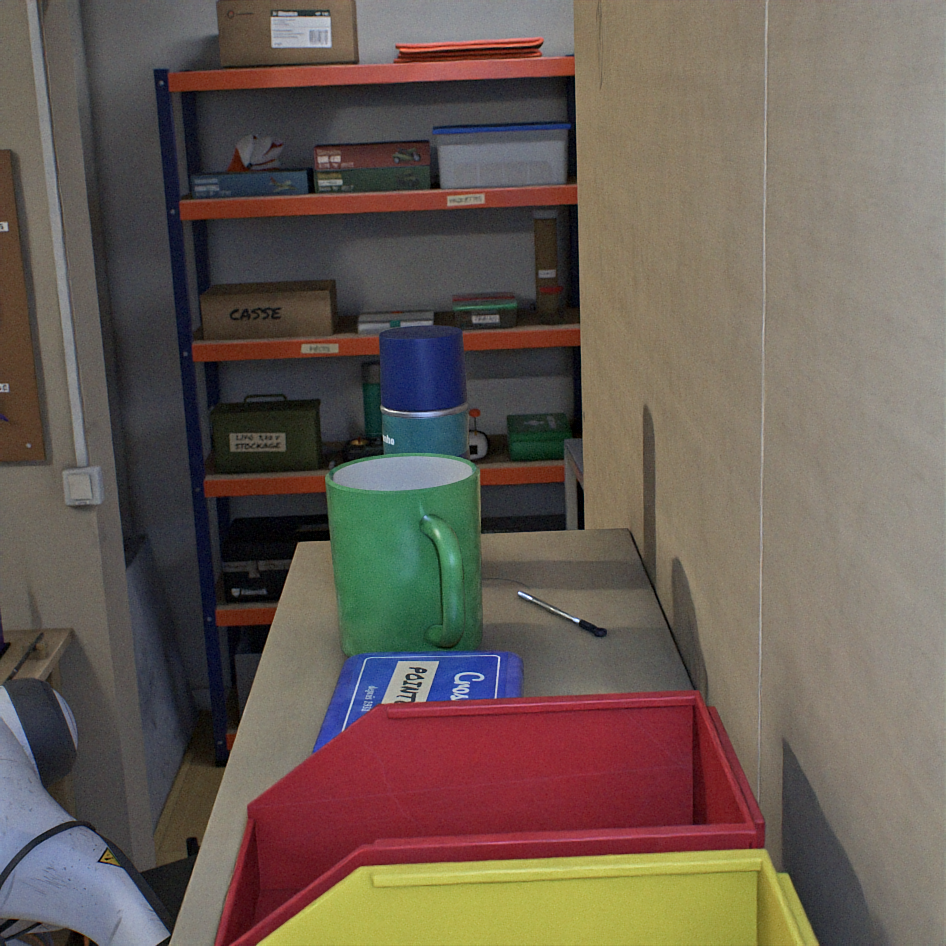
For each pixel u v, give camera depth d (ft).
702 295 2.164
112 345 14.110
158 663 13.828
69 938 10.052
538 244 13.542
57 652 9.641
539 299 13.674
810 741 1.592
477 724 1.754
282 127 13.733
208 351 12.887
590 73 3.692
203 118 13.700
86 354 9.798
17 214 9.278
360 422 14.450
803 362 1.550
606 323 3.561
